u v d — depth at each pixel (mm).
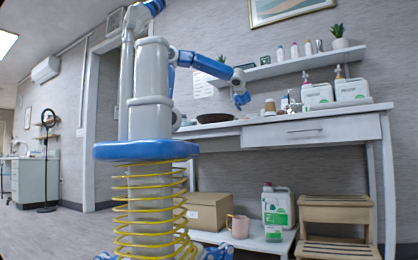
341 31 1278
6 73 4127
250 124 1106
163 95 808
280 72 1530
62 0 2339
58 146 3205
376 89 1270
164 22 2258
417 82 1151
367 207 997
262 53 1676
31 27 2748
